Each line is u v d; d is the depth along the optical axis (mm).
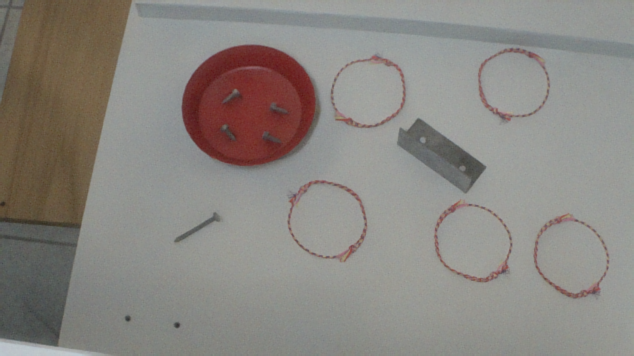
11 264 1227
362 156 868
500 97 879
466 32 877
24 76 1257
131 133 874
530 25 864
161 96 881
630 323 838
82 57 1262
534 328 838
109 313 842
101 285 847
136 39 892
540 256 850
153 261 851
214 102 866
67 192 1225
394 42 889
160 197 862
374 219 857
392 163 867
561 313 840
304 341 837
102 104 1248
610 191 861
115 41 1266
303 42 890
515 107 877
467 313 841
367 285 846
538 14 867
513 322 839
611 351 834
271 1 870
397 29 884
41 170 1231
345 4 869
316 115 876
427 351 834
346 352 835
